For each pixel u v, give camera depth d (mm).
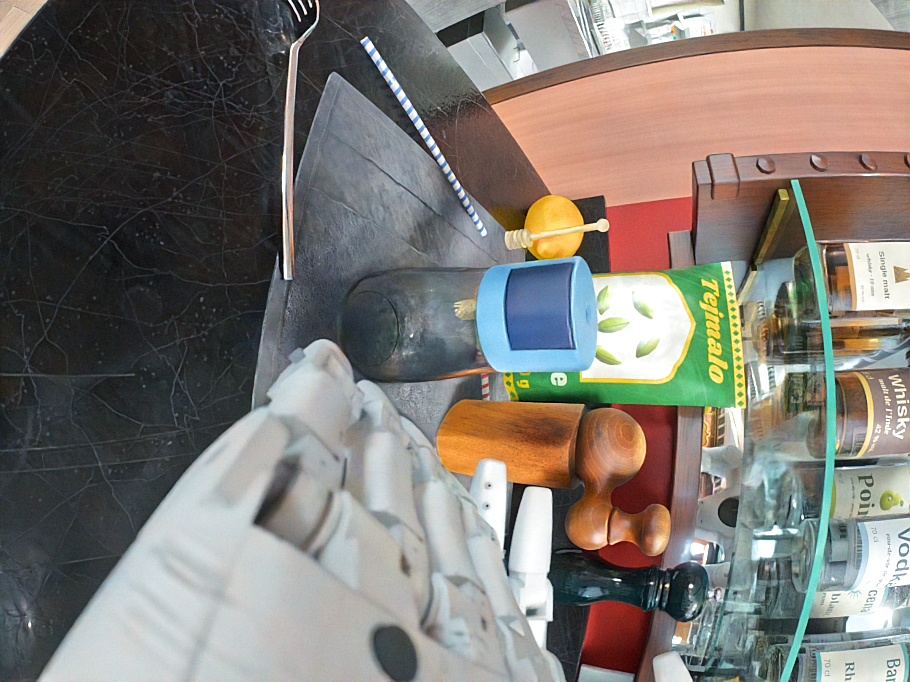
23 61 52
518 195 436
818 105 380
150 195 112
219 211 140
